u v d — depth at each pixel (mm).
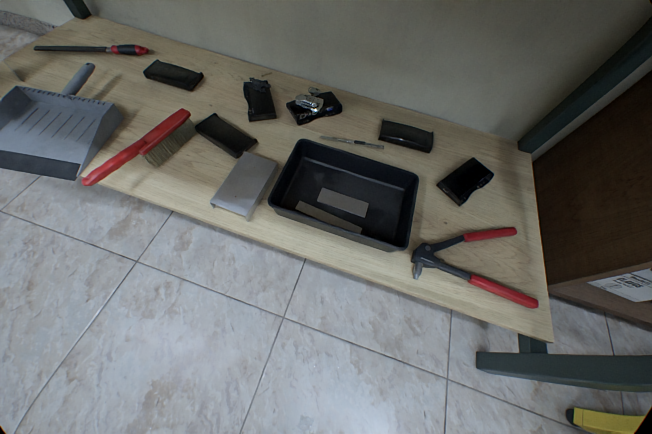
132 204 776
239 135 663
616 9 523
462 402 605
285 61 848
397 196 643
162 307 646
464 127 797
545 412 611
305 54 806
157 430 535
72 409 540
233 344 621
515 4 564
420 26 649
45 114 670
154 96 745
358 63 776
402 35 678
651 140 533
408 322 681
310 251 557
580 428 601
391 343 653
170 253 714
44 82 731
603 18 540
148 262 697
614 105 642
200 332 627
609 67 556
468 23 615
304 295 692
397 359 636
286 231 575
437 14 619
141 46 851
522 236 623
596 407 625
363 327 665
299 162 663
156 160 617
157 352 600
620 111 621
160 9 840
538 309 539
